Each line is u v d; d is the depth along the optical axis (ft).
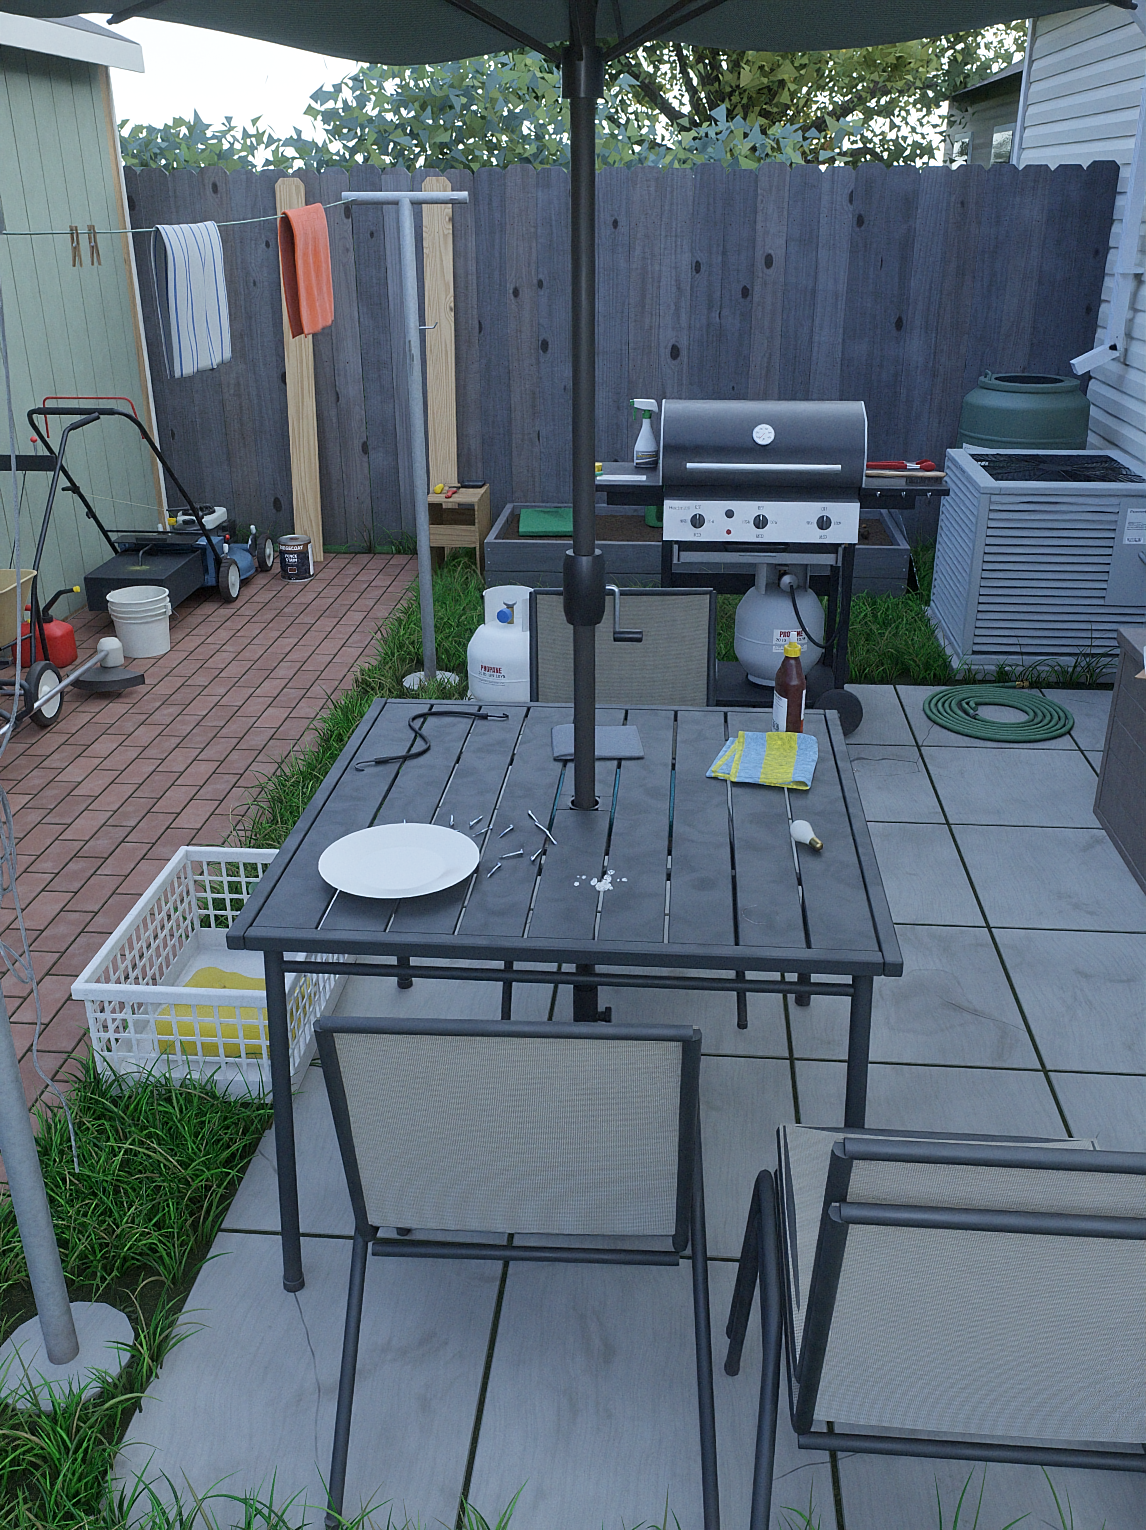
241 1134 8.527
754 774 8.051
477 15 6.457
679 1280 7.490
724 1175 8.283
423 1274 7.540
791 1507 6.199
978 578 16.140
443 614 18.921
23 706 15.889
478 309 20.855
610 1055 5.054
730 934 6.421
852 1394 4.744
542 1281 7.488
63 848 12.449
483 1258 6.010
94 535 19.808
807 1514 6.166
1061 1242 4.087
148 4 7.648
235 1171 7.566
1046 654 16.560
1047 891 11.602
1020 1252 4.136
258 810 12.016
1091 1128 8.681
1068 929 11.019
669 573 14.336
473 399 21.422
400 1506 6.213
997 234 19.789
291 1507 6.210
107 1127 8.256
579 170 6.372
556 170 19.945
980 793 13.481
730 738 8.608
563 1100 5.219
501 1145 5.403
